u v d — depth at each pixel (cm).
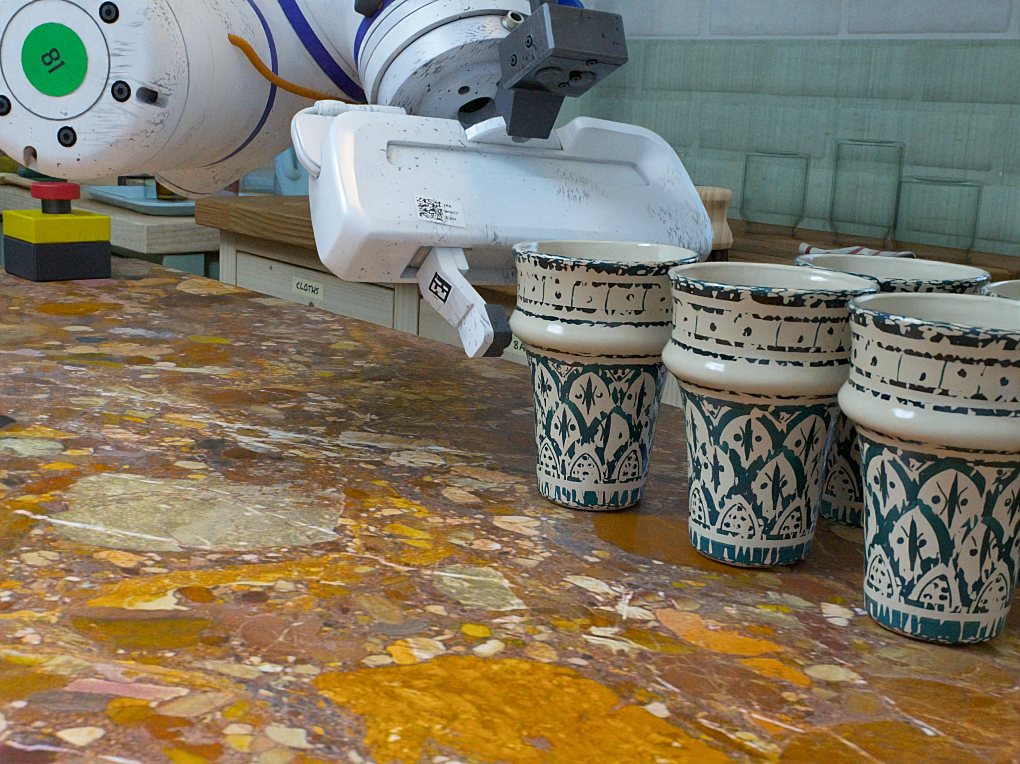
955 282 51.3
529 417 71.9
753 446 48.2
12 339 86.0
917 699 39.6
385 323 145.0
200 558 48.3
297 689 38.2
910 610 43.5
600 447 54.9
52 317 94.4
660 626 44.1
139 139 54.8
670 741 36.2
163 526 51.6
